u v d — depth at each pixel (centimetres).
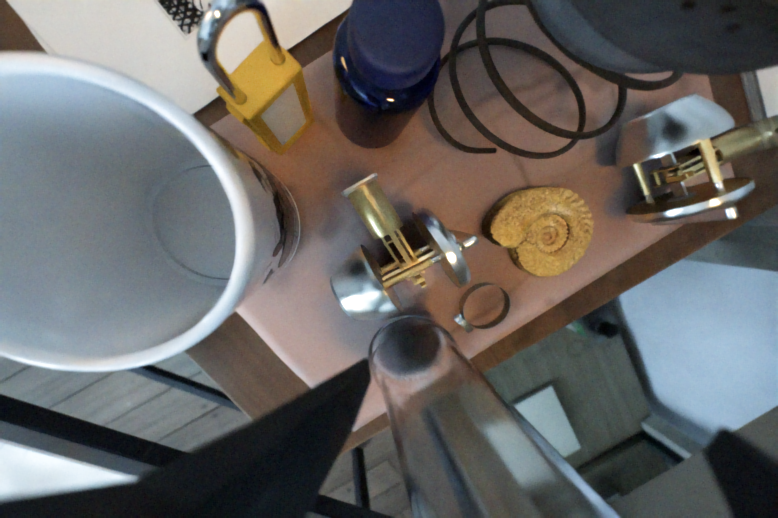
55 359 9.6
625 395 86.1
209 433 92.5
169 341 10.1
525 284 26.3
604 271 27.3
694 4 9.6
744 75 24.6
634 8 7.8
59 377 81.6
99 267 14.7
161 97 8.4
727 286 53.2
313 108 20.4
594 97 23.1
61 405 83.5
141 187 17.8
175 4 17.7
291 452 6.3
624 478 97.8
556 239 24.4
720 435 6.0
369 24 11.0
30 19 16.9
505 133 22.7
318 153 21.1
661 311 69.9
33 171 11.6
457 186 23.2
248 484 5.4
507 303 25.9
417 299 25.0
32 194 11.9
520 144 23.1
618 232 26.5
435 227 17.2
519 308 26.8
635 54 9.0
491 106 22.1
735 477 5.6
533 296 26.7
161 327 12.6
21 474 22.6
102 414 85.9
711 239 28.4
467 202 23.7
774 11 6.3
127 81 8.2
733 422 70.4
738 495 5.5
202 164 18.8
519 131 22.9
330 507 31.3
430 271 24.6
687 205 20.5
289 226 16.5
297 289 23.2
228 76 11.1
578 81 22.6
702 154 19.9
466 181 23.2
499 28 20.9
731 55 8.2
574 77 22.5
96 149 13.2
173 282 18.5
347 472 104.4
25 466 22.5
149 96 8.3
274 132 16.8
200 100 19.1
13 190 11.2
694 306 61.4
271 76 13.1
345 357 25.2
